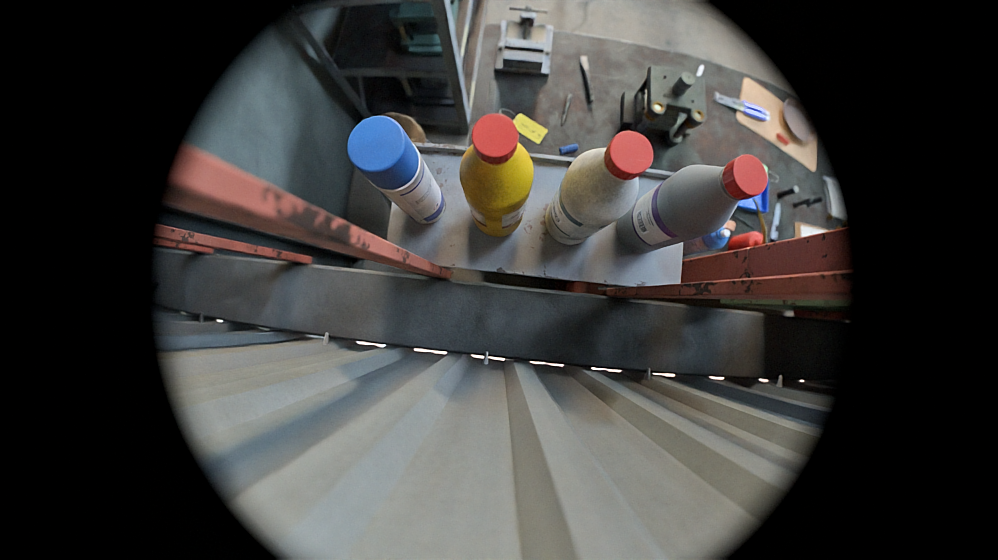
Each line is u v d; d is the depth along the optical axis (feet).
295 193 4.138
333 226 0.557
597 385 1.455
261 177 3.436
